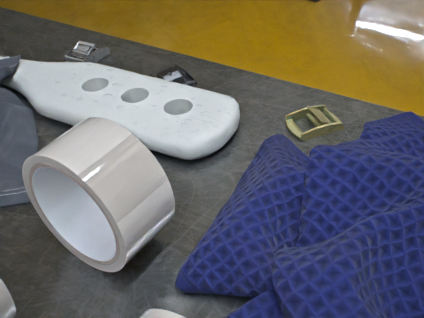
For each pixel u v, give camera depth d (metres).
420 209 0.332
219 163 0.481
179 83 0.583
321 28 2.592
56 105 0.534
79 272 0.400
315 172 0.374
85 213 0.422
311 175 0.374
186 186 0.462
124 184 0.351
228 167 0.476
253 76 0.588
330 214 0.365
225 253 0.363
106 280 0.392
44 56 0.666
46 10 3.043
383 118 0.510
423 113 2.012
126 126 0.497
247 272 0.354
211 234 0.376
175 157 0.493
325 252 0.319
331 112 0.525
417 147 0.448
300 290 0.310
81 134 0.366
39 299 0.385
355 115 0.518
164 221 0.384
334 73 2.276
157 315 0.258
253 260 0.355
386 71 2.253
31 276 0.401
